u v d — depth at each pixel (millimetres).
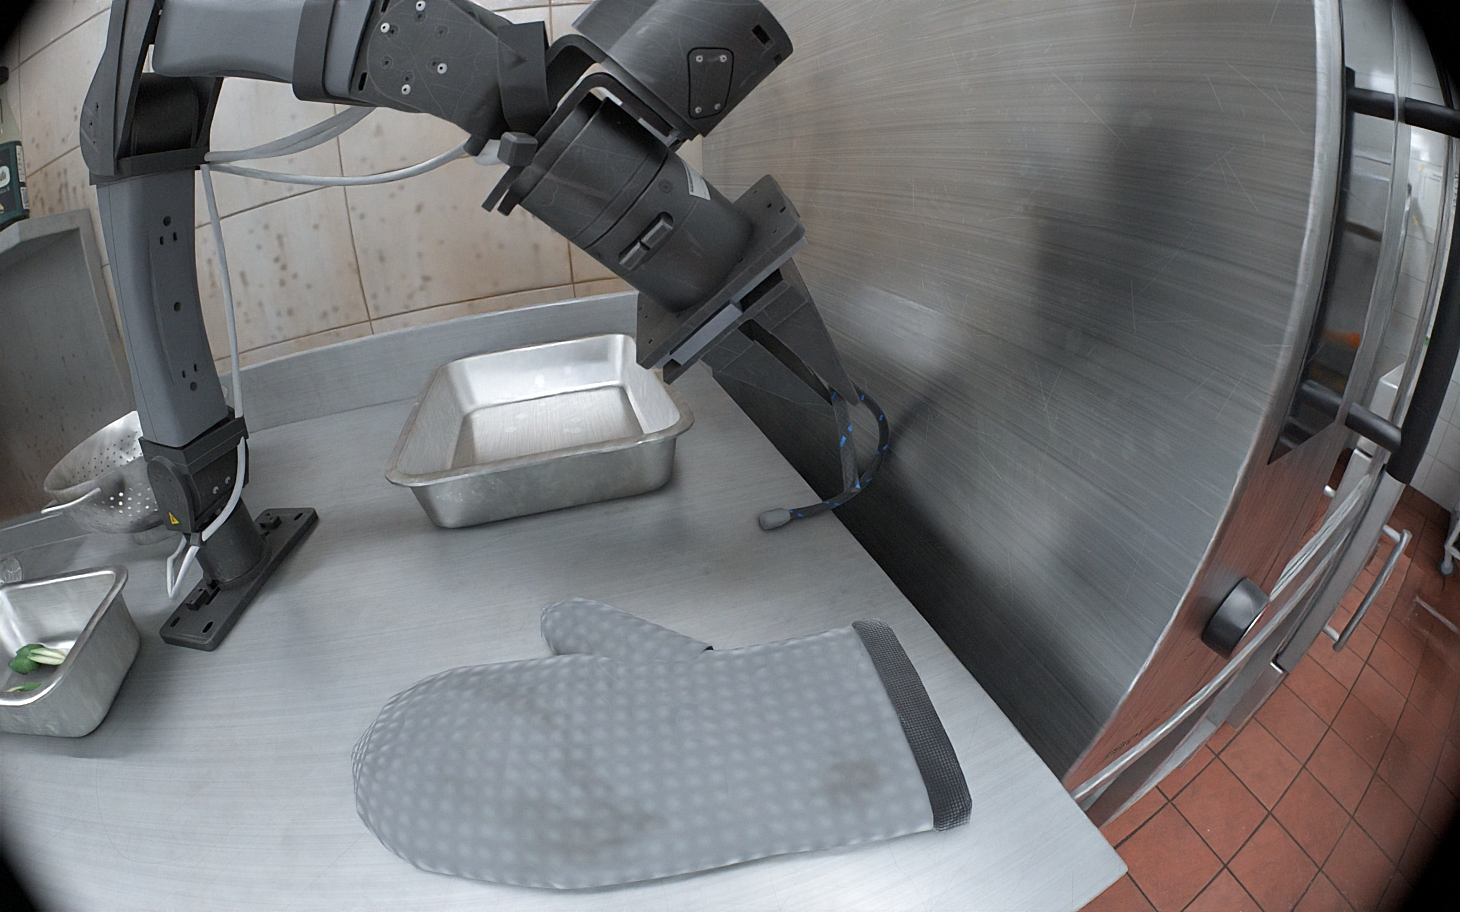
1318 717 785
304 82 168
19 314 391
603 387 701
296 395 653
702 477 498
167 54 148
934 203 304
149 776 188
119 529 345
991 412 299
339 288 642
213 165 248
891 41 290
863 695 255
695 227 223
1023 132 222
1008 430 288
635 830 197
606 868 184
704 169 714
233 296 584
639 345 271
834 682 265
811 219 461
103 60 134
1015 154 232
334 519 449
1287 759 732
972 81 241
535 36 167
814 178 437
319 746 241
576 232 219
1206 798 740
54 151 346
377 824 187
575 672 278
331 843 190
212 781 201
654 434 433
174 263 238
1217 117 126
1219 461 164
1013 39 204
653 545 413
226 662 284
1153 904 591
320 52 162
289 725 249
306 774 223
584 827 198
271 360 625
